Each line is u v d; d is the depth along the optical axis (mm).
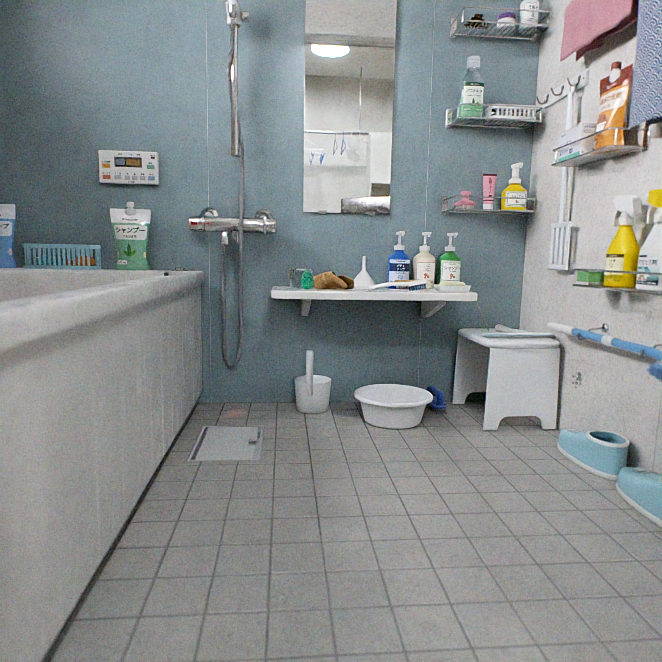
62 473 727
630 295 1405
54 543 703
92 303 803
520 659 750
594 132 1488
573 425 1676
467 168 1956
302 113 1874
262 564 966
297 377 1949
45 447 674
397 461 1467
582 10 1496
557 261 1718
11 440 589
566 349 1721
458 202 1891
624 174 1433
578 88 1643
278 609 845
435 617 833
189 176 1870
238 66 1833
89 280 1767
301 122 1879
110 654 743
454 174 1955
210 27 1806
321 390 1868
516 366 1710
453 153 1943
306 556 995
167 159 1855
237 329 1965
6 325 554
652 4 1208
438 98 1910
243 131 1865
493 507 1206
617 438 1426
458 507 1202
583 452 1436
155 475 1344
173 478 1325
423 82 1897
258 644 768
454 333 2044
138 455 1110
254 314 1962
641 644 784
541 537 1080
